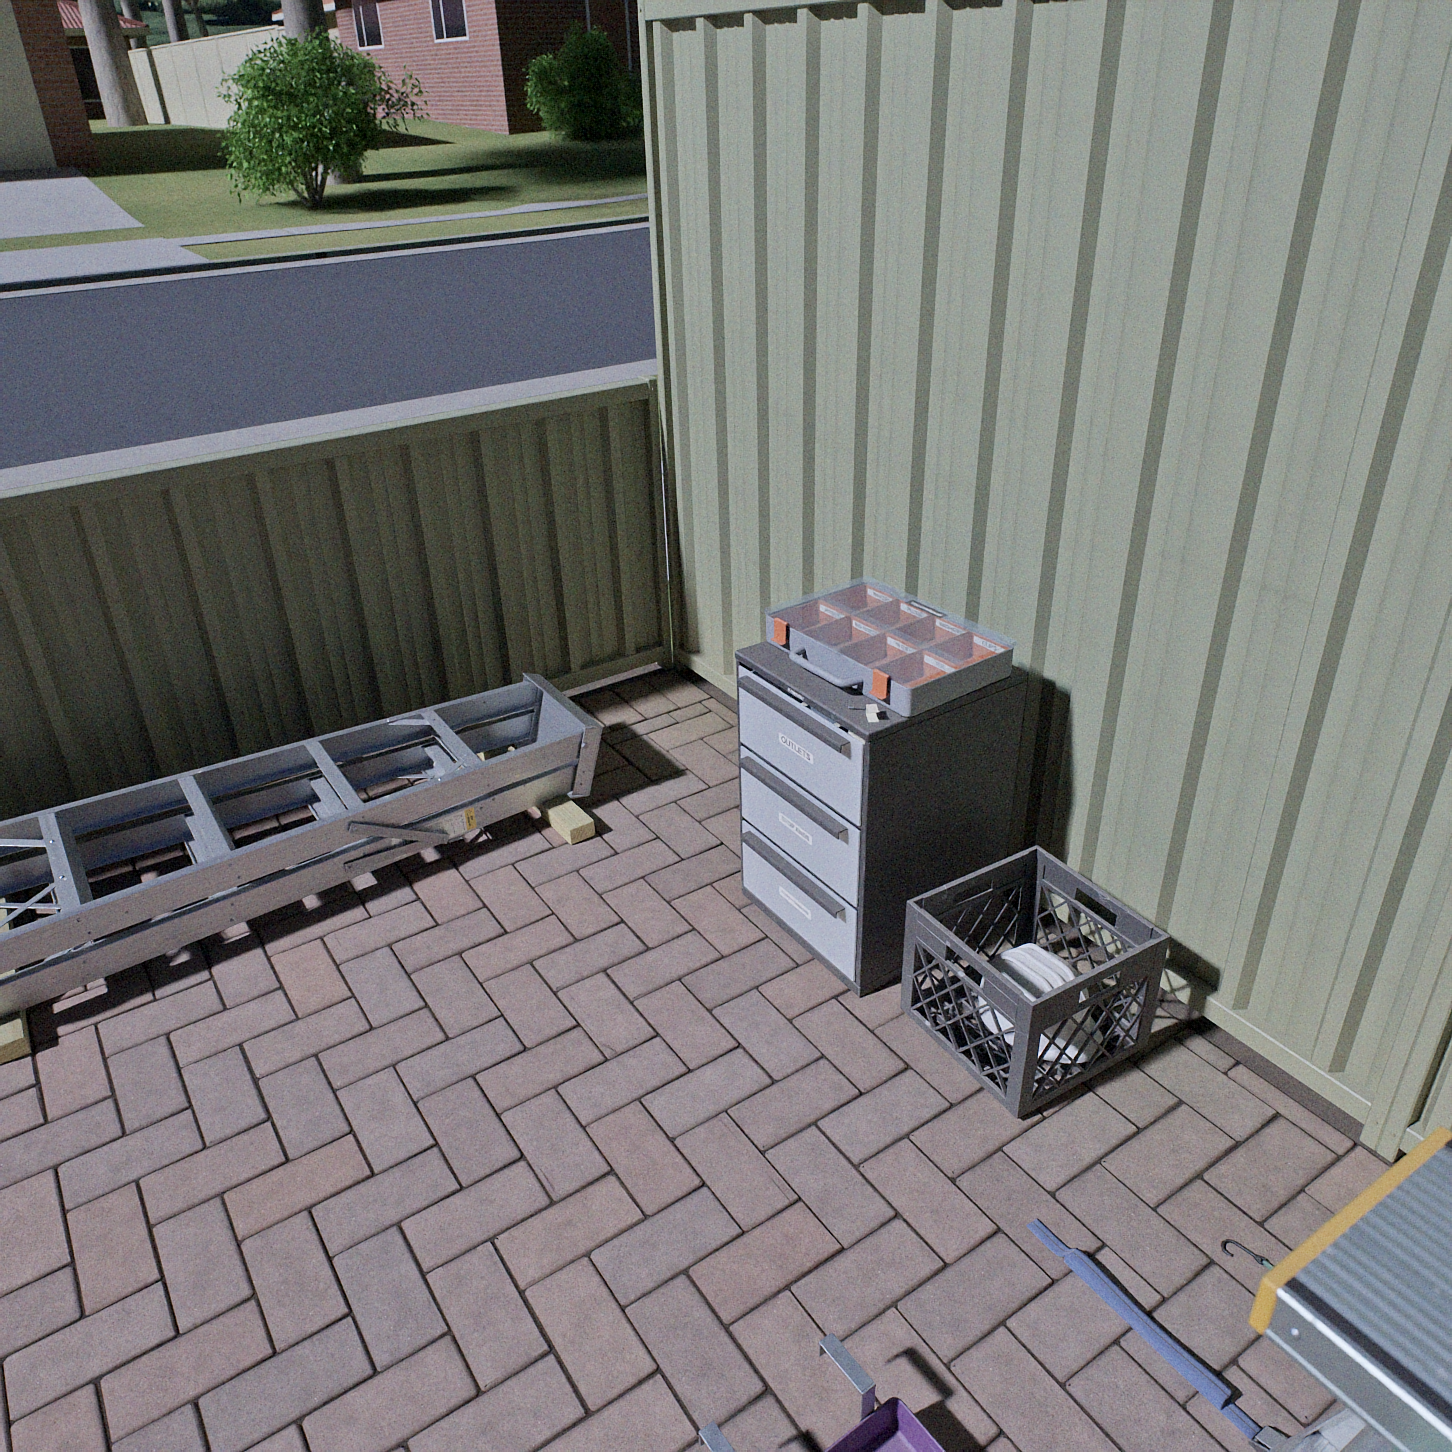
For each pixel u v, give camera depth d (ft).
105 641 8.878
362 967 8.057
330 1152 6.673
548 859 9.109
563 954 8.112
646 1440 5.216
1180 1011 7.507
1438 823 5.713
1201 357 6.045
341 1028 7.543
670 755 10.439
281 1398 5.429
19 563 8.339
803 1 7.556
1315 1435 4.236
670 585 11.473
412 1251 6.110
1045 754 7.889
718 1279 5.900
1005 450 7.378
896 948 7.653
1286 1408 5.268
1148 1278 5.840
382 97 54.851
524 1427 5.282
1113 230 6.260
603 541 11.015
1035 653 7.605
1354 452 5.439
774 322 8.995
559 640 11.183
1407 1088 6.163
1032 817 8.187
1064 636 7.415
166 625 9.081
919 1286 5.851
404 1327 5.723
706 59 8.634
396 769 9.997
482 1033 7.469
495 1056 7.287
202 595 9.062
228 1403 5.416
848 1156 6.553
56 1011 7.763
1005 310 7.039
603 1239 6.128
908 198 7.439
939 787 7.215
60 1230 6.266
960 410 7.607
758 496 9.764
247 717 9.717
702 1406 5.341
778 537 9.823
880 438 8.350
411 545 9.950
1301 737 6.118
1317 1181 6.307
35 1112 6.996
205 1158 6.657
